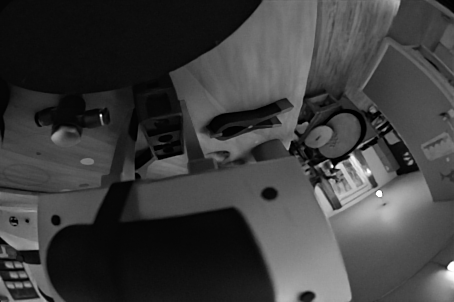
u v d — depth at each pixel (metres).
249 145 0.345
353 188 4.131
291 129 0.346
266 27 0.096
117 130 0.151
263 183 0.064
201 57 0.111
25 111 0.065
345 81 1.736
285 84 0.183
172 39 0.064
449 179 0.880
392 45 0.908
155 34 0.057
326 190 4.046
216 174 0.065
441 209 0.908
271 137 0.348
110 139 0.158
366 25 0.775
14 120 0.061
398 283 0.526
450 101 0.599
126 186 0.057
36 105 0.069
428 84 0.797
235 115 0.203
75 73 0.054
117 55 0.059
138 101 0.090
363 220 2.440
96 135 0.141
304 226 0.054
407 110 1.317
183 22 0.056
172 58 0.076
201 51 0.079
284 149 0.359
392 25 0.709
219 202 0.058
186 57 0.079
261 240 0.051
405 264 0.689
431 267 0.375
